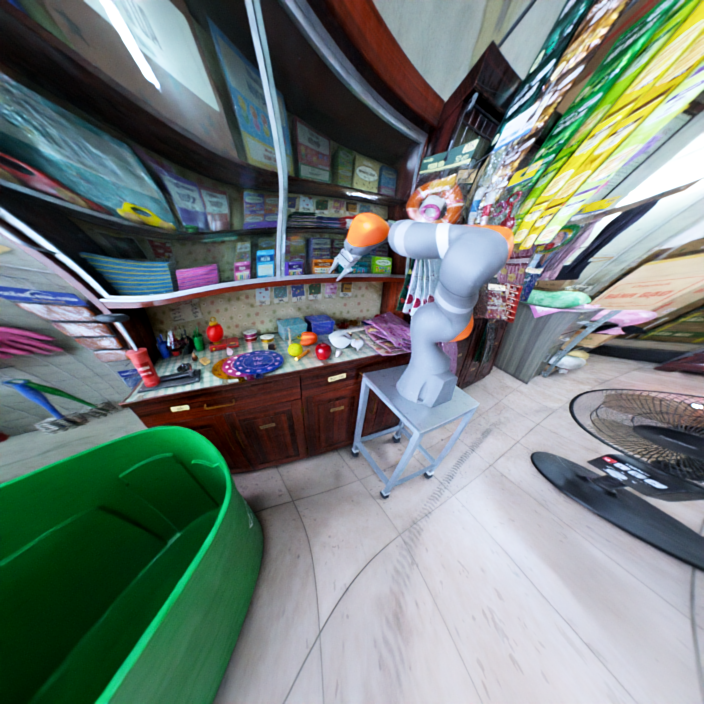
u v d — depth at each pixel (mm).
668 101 890
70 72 598
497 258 371
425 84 800
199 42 672
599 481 1171
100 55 638
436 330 769
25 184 618
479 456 1377
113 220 632
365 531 932
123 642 759
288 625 744
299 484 1213
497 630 790
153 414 743
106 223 691
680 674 855
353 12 667
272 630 741
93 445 1147
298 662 714
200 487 856
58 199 603
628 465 1069
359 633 739
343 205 1109
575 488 1178
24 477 548
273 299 1257
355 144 930
